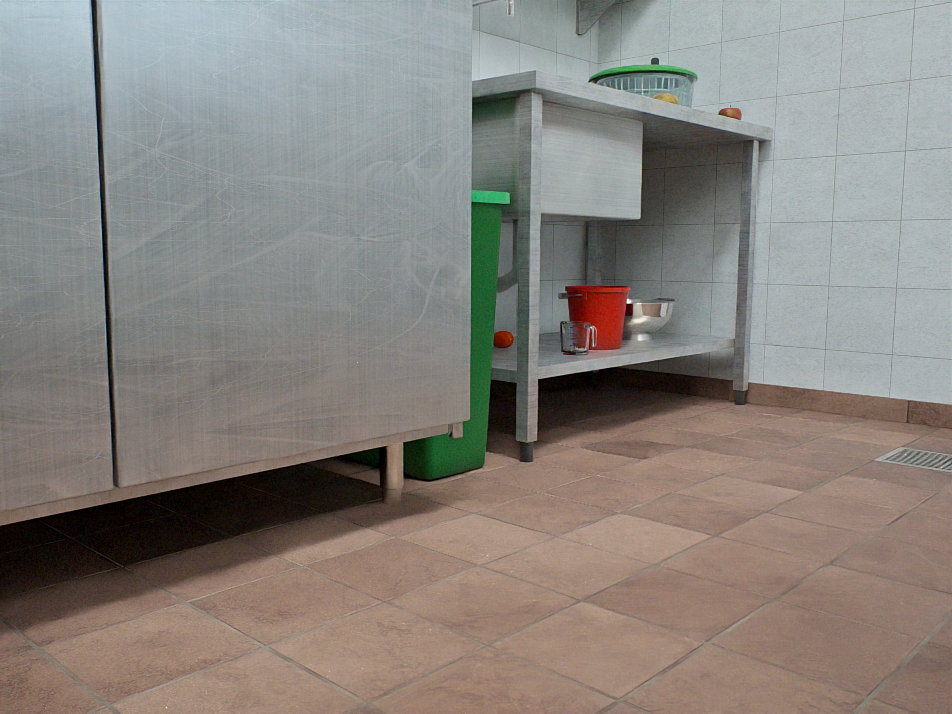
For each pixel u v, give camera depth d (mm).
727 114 2739
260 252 1302
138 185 1157
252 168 1280
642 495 1796
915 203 2529
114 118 1126
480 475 1950
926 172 2502
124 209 1146
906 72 2516
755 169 2785
